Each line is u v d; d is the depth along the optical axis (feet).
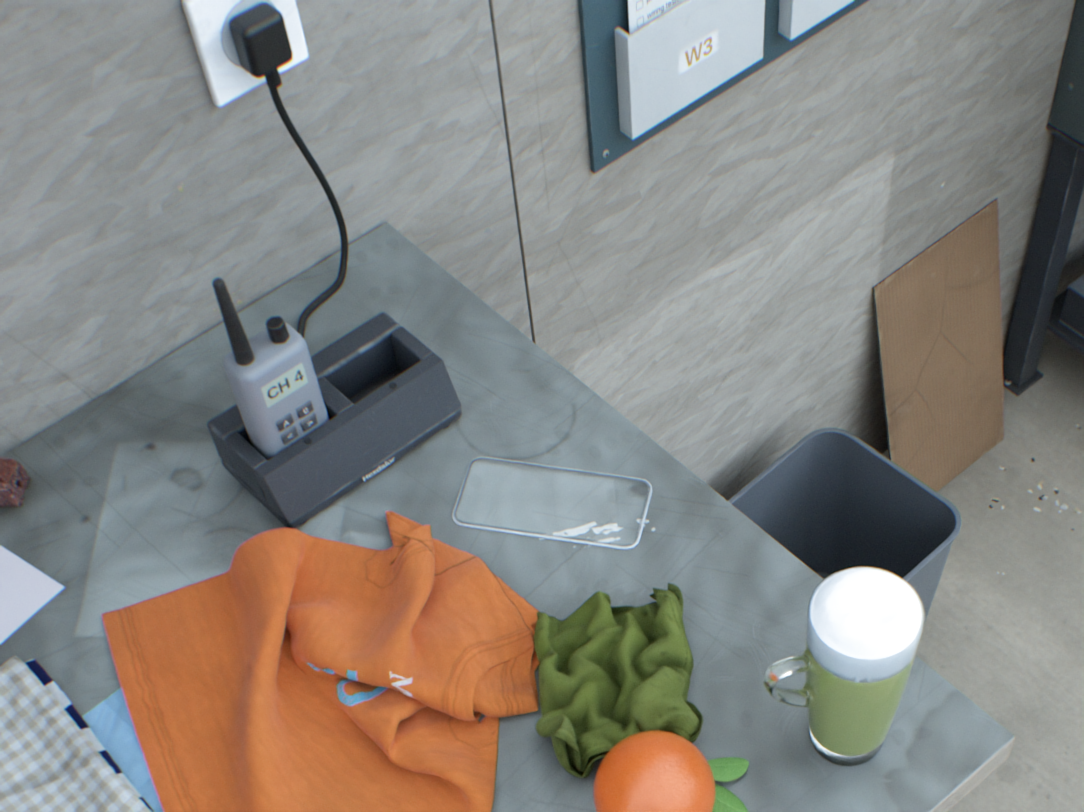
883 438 7.671
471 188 4.594
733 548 3.857
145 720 3.623
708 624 3.748
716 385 6.264
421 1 4.030
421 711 3.605
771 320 6.233
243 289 4.243
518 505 3.930
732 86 5.082
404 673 3.554
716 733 3.602
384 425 3.901
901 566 7.004
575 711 3.523
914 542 6.825
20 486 3.949
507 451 4.016
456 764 3.507
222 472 3.994
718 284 5.808
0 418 3.966
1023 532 7.582
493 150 4.555
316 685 3.665
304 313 4.230
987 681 7.173
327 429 3.821
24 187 3.594
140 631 3.747
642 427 6.086
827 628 3.136
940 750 3.572
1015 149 6.705
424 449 4.022
